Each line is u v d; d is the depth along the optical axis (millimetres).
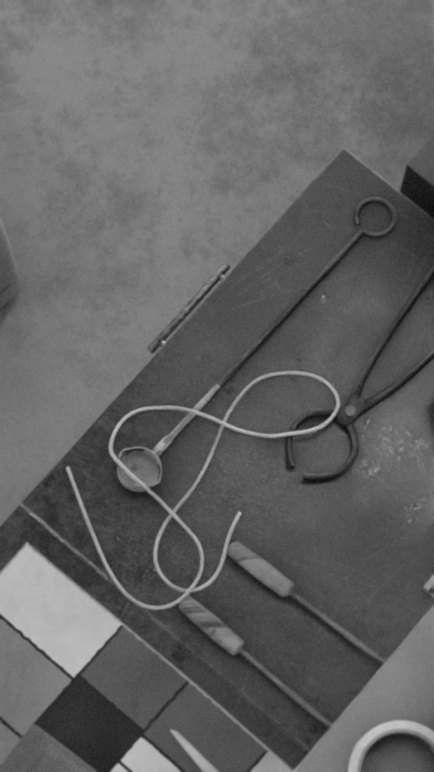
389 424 2695
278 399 2703
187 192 3646
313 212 2770
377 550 2652
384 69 3707
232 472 2678
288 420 2696
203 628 2606
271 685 2608
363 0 3742
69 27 3727
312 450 2686
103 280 3604
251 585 2641
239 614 2631
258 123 3680
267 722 2596
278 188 3649
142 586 2640
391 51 3716
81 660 2615
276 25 3729
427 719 1966
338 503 2668
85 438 2689
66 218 3634
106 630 2625
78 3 3739
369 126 3679
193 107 3688
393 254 2755
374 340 2724
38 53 3714
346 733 1963
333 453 2685
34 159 3662
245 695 2605
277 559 2649
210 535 2657
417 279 2746
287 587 2614
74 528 2659
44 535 2657
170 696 2603
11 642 2620
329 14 3735
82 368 3564
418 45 3720
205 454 2684
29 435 3533
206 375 2711
